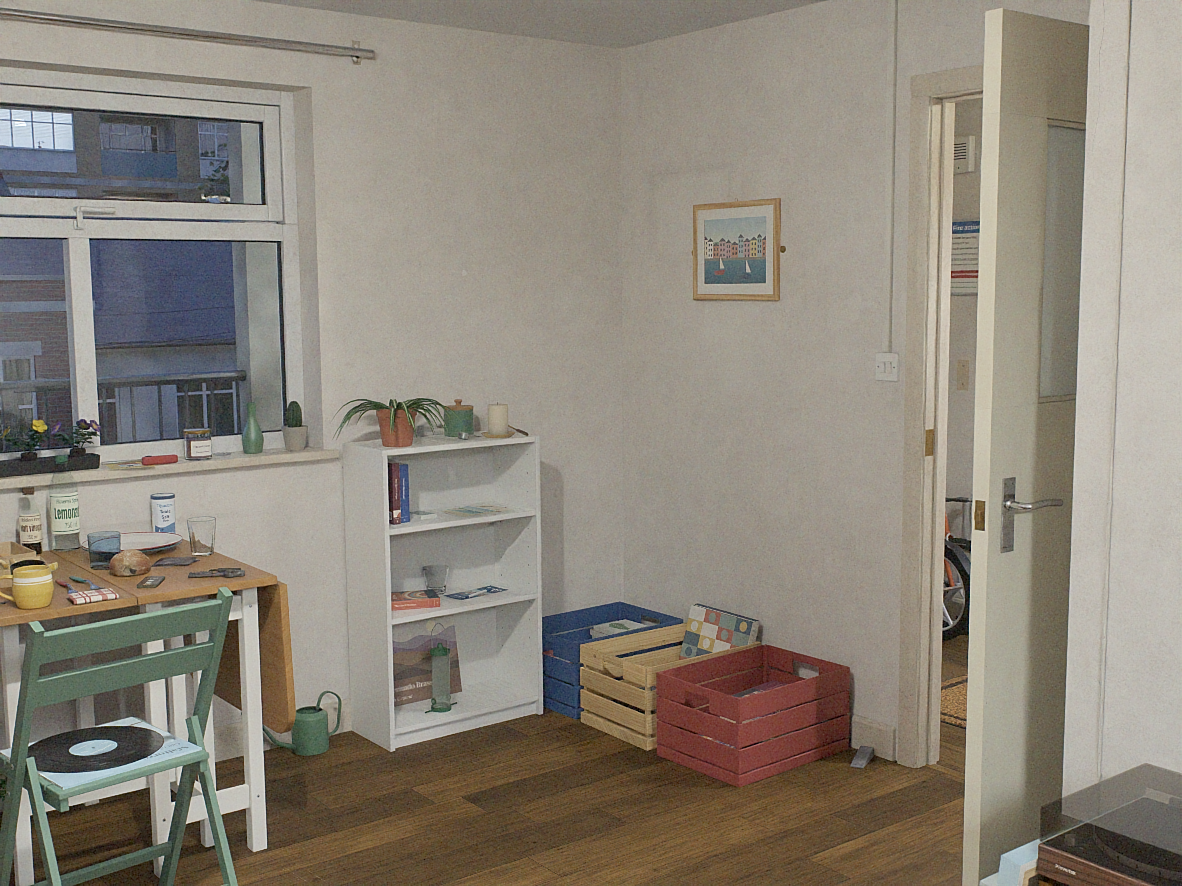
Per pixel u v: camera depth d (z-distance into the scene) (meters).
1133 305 2.458
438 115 4.437
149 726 3.070
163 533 3.843
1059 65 2.681
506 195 4.631
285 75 4.096
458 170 4.504
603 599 5.066
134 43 3.808
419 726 4.281
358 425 4.359
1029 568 2.775
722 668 4.317
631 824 3.632
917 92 3.822
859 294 4.072
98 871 3.023
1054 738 2.891
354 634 4.353
